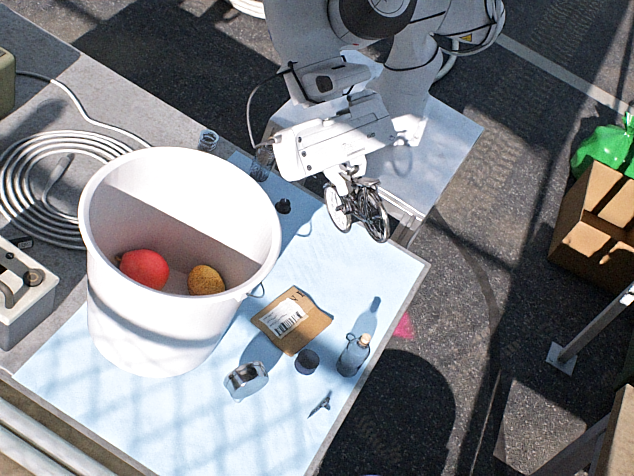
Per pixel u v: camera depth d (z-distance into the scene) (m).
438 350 2.410
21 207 1.349
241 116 2.801
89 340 1.237
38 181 1.401
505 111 3.303
